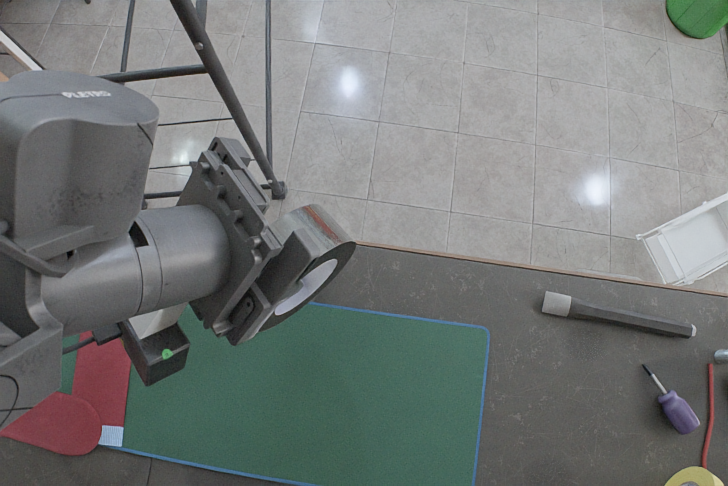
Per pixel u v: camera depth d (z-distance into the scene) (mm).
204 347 494
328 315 505
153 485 461
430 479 465
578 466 471
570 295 517
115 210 170
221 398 482
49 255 150
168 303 230
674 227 1406
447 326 503
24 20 1612
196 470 466
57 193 150
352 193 1452
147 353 273
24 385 148
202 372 488
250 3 1625
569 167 1485
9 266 145
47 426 466
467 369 493
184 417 476
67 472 461
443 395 486
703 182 1483
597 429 481
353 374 490
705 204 1427
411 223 1431
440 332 502
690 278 1277
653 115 1541
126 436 469
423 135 1504
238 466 465
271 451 469
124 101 170
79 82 168
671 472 469
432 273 521
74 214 158
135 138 160
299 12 1617
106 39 1586
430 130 1508
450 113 1525
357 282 517
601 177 1479
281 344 496
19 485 455
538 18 1629
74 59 1566
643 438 478
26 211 140
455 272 521
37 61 1424
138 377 485
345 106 1525
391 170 1472
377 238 1418
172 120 1507
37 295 154
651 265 1410
